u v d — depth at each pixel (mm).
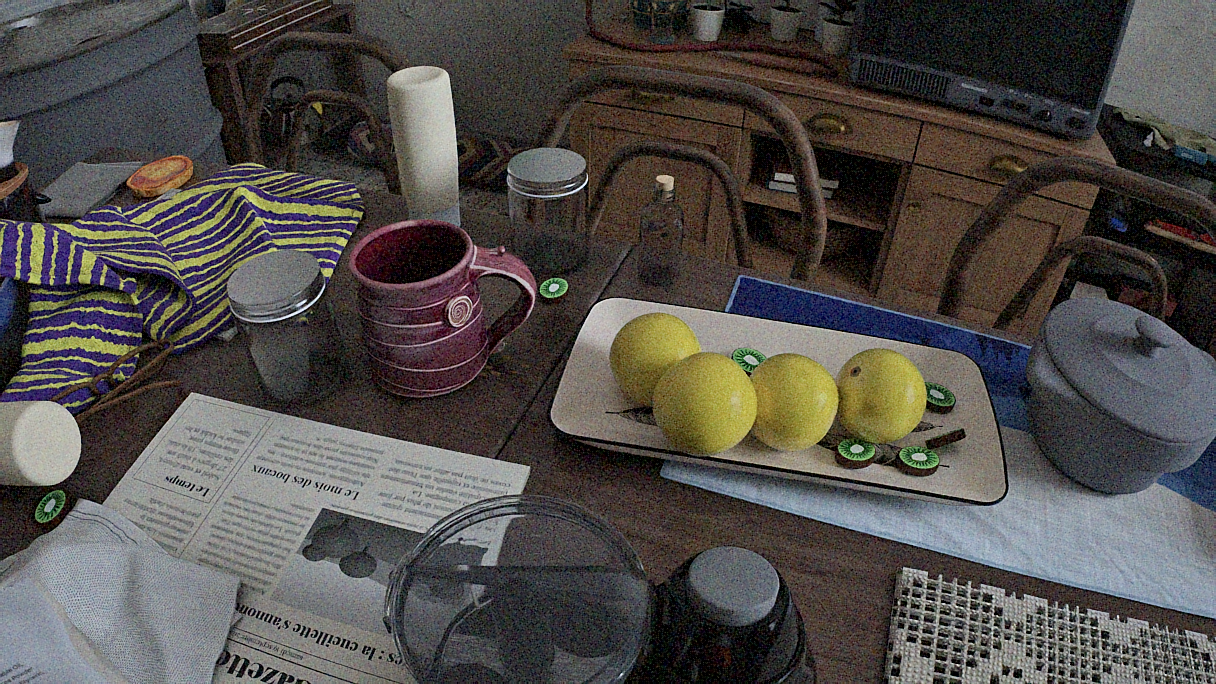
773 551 439
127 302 570
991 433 486
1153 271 666
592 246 704
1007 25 1252
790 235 1836
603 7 2031
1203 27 1408
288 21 2037
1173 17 1428
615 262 684
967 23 1285
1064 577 413
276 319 469
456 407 532
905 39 1357
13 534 415
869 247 1943
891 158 1547
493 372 561
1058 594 405
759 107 735
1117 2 1128
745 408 433
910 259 1669
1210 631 371
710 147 1687
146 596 367
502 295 640
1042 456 496
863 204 1744
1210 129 1542
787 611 274
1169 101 1554
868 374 464
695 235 1856
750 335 571
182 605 374
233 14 2014
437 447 501
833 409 460
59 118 1075
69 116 1086
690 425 430
